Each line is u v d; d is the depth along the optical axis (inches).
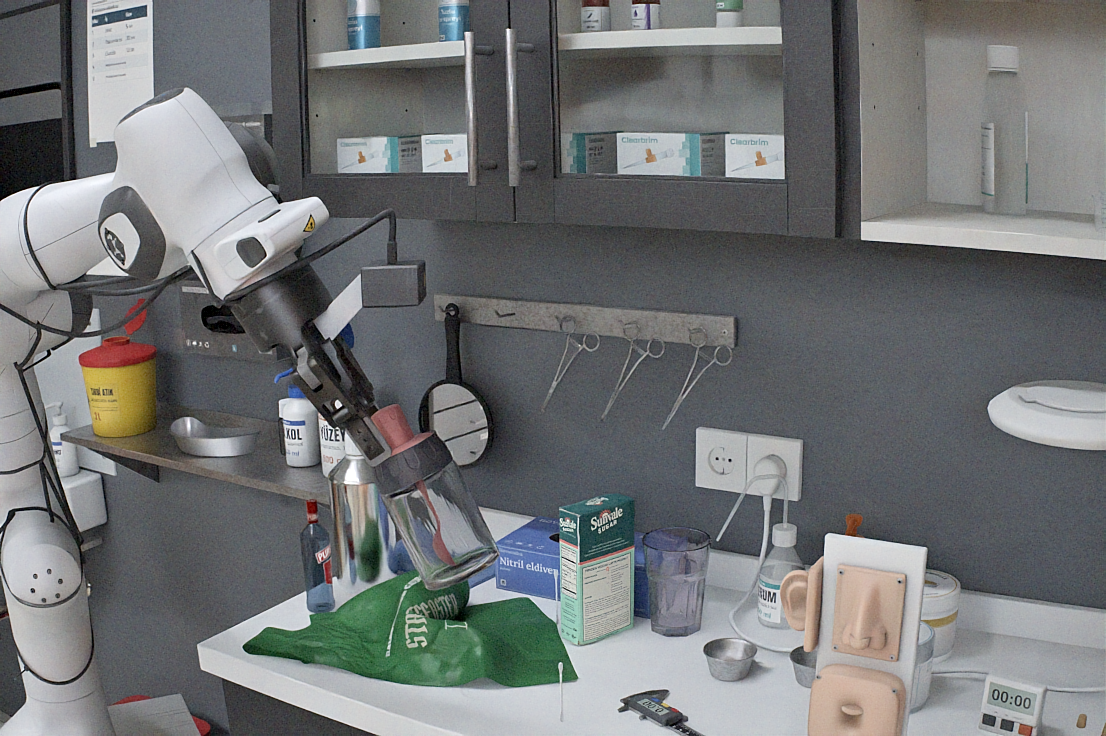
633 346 62.91
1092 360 50.97
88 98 85.06
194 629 90.93
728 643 54.62
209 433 78.40
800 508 60.92
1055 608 53.58
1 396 51.58
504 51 50.08
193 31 77.39
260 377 80.30
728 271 60.37
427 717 50.69
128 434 81.65
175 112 35.52
